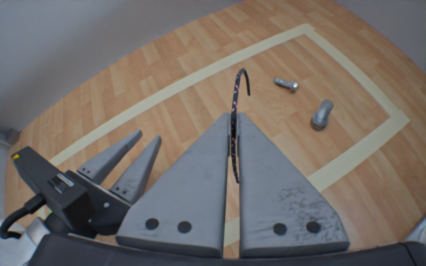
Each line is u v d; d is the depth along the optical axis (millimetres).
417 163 266
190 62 465
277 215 61
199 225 59
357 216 261
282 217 60
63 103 512
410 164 269
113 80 498
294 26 462
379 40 399
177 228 59
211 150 100
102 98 477
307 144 329
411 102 315
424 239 198
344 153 308
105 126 432
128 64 514
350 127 324
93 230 185
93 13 392
